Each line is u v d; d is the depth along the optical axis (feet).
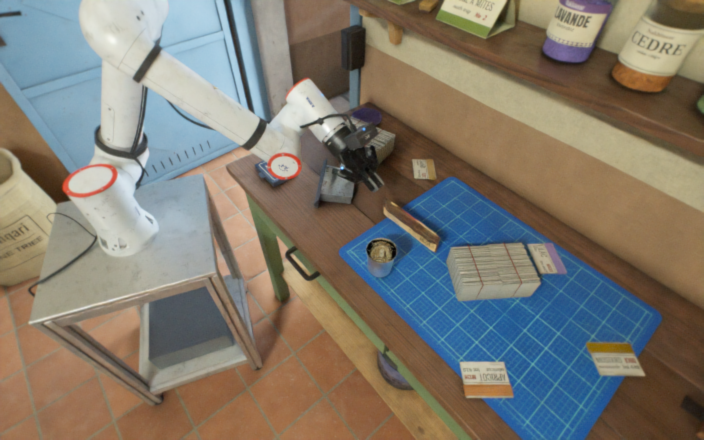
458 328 2.511
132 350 5.016
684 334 2.516
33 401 4.574
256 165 3.561
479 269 2.607
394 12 2.743
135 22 2.090
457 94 3.454
